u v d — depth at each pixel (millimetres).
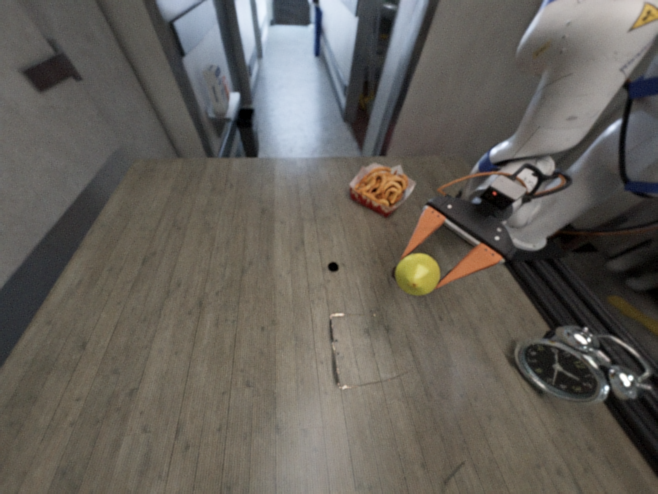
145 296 468
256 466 328
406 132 1442
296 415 366
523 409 393
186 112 1195
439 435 363
